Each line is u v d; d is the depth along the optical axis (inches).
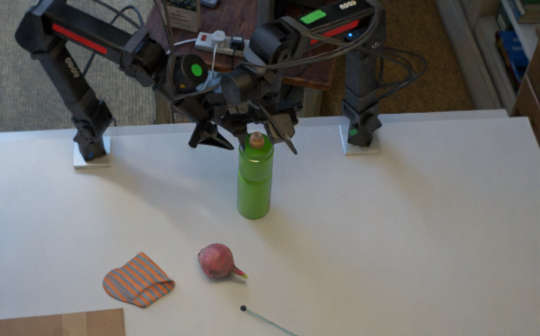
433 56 134.40
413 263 69.76
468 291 68.17
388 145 77.98
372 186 74.82
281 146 77.38
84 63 130.18
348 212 72.89
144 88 127.18
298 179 75.00
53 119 122.49
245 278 68.24
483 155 77.68
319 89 104.97
